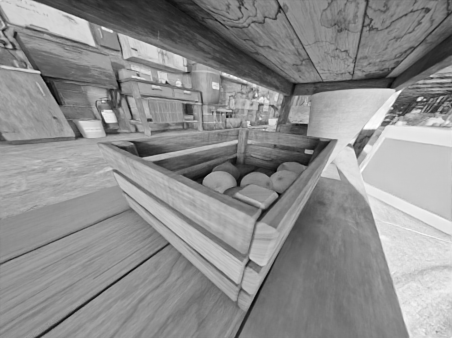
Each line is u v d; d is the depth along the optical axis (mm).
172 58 2143
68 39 1496
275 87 878
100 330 123
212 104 2661
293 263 185
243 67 586
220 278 135
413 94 8929
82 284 154
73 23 1497
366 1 297
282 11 335
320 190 371
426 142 514
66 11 238
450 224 470
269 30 409
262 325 130
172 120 2167
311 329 128
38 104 1300
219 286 149
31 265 170
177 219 136
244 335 123
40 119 1339
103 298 143
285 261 187
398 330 130
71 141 1533
